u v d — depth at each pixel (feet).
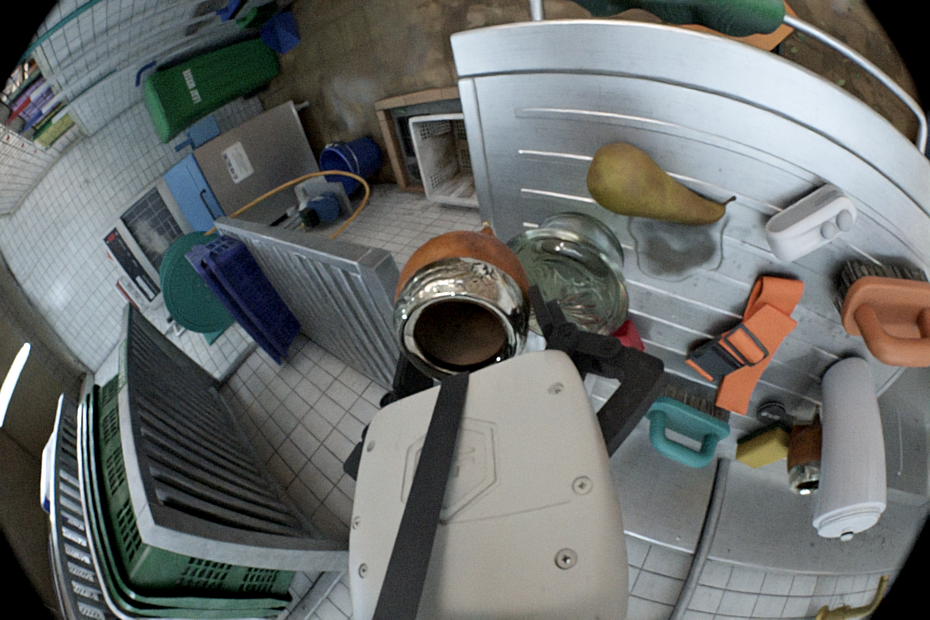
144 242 3.500
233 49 3.174
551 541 0.195
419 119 3.034
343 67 3.776
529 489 0.240
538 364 0.352
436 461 0.295
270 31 3.453
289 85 4.576
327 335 2.195
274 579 1.005
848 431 0.360
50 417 1.981
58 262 2.196
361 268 1.027
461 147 3.824
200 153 3.320
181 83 2.680
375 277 1.014
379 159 4.879
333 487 1.747
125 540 0.425
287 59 4.045
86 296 3.028
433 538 0.217
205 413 1.745
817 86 0.209
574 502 0.213
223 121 4.805
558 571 0.173
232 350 2.907
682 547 1.046
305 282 1.611
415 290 0.491
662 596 0.925
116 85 1.551
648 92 0.560
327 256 1.125
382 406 0.522
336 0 2.763
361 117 4.460
